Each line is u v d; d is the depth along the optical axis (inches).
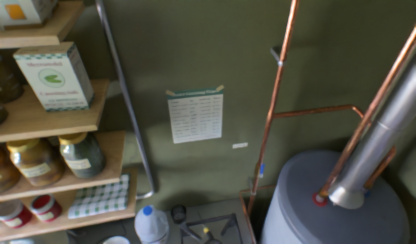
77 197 37.13
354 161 32.23
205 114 37.88
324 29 32.61
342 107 38.09
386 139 27.57
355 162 32.06
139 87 32.19
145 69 30.68
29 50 21.48
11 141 25.13
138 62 29.86
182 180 48.12
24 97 26.68
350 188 34.46
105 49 27.94
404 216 36.27
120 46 28.09
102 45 27.57
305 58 35.09
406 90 23.88
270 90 37.64
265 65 34.34
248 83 35.79
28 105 25.68
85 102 24.98
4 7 17.20
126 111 34.26
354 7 31.44
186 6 26.81
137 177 41.08
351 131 49.91
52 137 29.61
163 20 27.24
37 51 21.40
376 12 32.66
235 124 40.92
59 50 21.69
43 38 17.72
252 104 38.75
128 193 38.23
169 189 49.17
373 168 31.02
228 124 40.55
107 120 34.56
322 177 40.66
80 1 23.98
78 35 26.31
